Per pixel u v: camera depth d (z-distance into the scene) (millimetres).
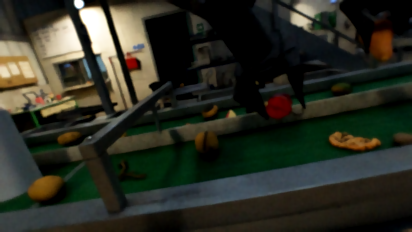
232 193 290
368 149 397
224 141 583
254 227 366
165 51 7835
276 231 370
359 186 270
